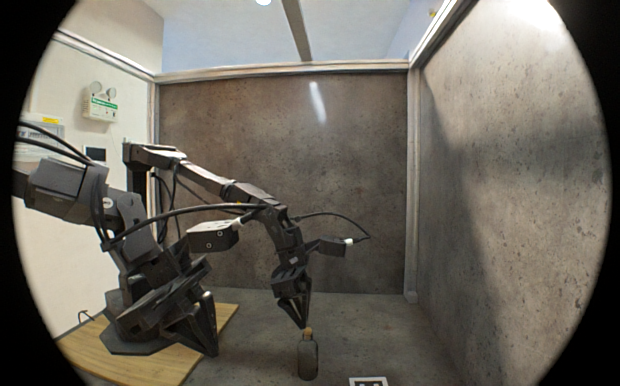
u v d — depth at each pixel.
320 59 3.303
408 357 0.519
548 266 0.262
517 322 0.308
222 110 0.841
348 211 0.819
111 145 1.735
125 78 1.833
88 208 0.241
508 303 0.333
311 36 2.712
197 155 0.858
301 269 0.437
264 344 0.572
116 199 0.278
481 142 0.421
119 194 0.283
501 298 0.351
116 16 1.657
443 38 0.557
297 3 0.493
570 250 0.230
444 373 0.461
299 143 0.823
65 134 1.356
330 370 0.489
